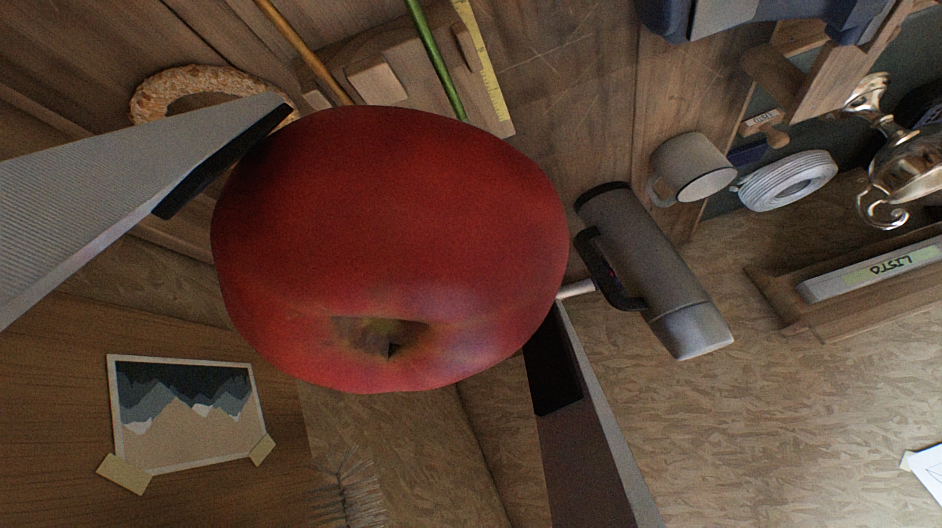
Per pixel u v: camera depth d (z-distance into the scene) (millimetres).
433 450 739
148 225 378
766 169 869
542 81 446
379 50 317
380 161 61
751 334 952
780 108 700
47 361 254
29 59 291
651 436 913
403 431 674
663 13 331
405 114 71
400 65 331
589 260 629
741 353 941
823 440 847
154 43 306
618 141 586
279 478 371
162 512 270
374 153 62
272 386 422
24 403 233
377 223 59
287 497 369
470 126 77
